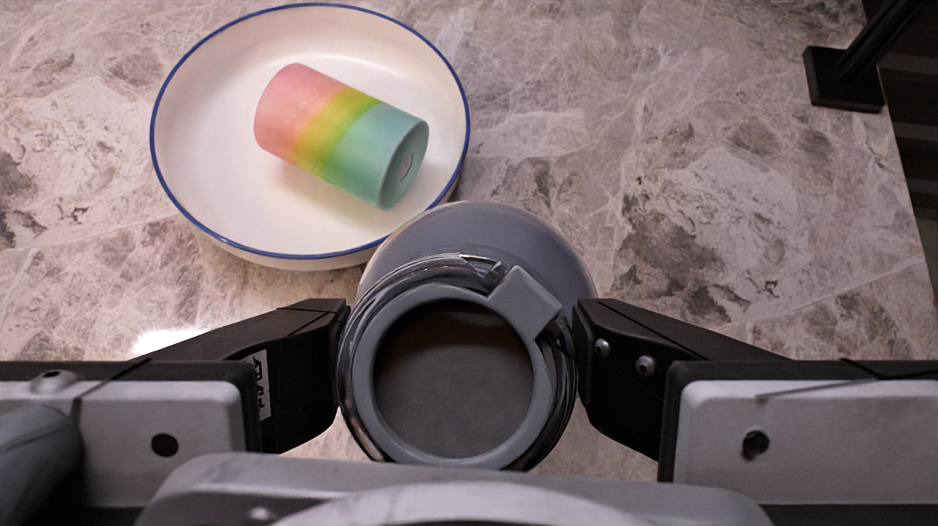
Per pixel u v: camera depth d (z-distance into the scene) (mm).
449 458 128
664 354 115
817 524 70
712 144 544
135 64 536
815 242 511
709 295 484
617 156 532
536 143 532
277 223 470
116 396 70
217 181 480
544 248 155
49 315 442
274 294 460
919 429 71
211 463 55
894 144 559
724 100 566
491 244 150
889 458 72
